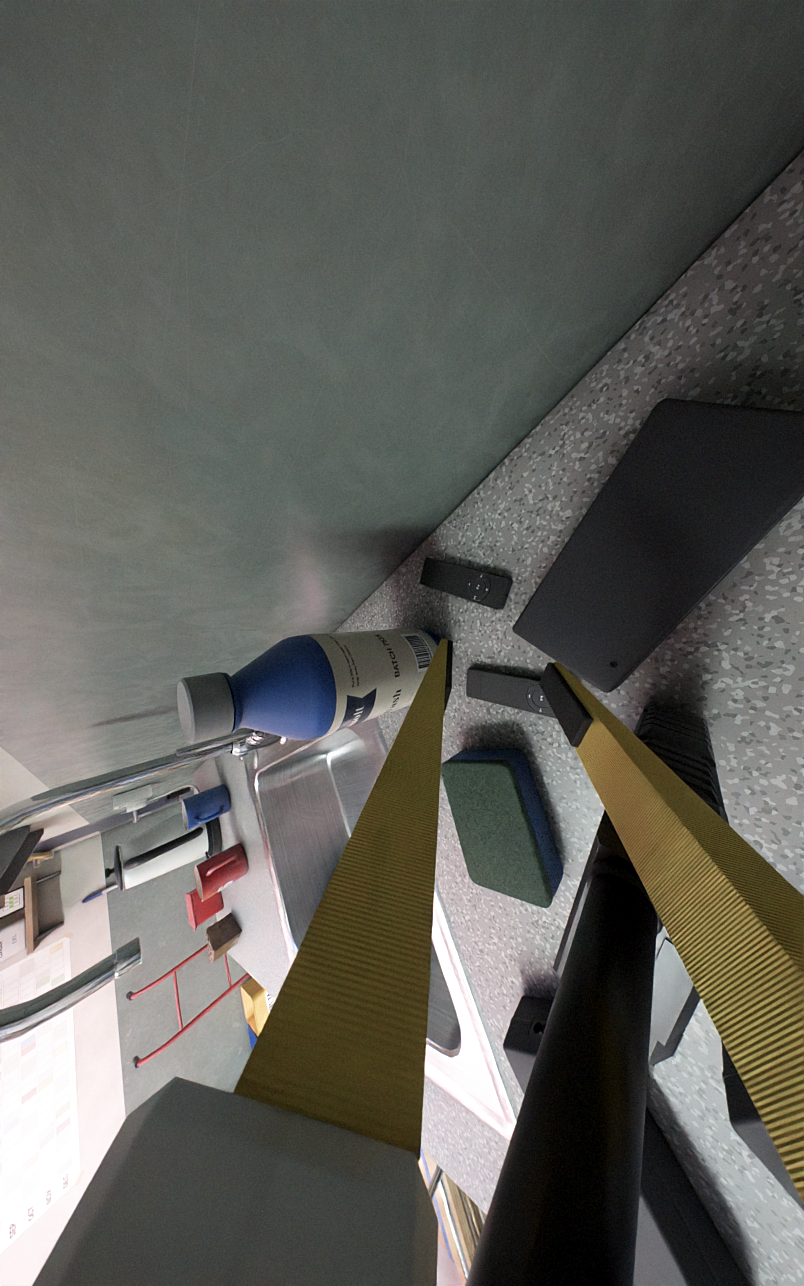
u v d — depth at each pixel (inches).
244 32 2.67
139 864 30.06
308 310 4.29
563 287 5.26
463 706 10.17
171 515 6.28
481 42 3.10
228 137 3.03
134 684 12.51
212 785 37.37
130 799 37.09
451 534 9.85
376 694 7.74
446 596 10.23
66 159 2.86
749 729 5.72
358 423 5.98
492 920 10.18
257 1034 85.29
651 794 2.03
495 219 4.21
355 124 3.21
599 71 3.51
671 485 5.05
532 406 7.25
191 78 2.75
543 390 6.96
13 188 2.89
